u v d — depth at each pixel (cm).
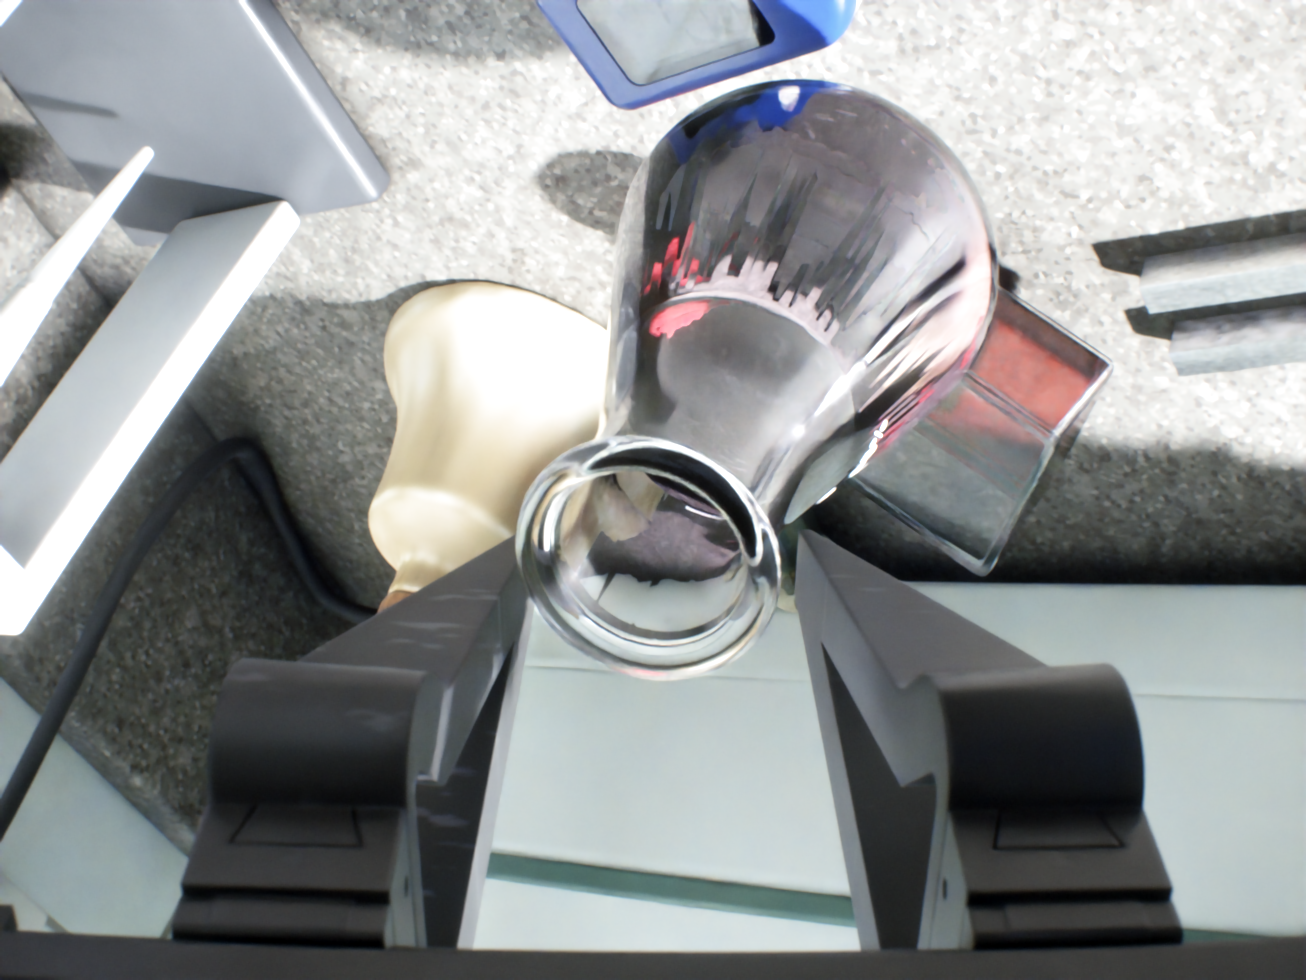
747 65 30.6
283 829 16.1
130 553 47.3
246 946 14.8
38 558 35.5
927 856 20.1
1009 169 34.4
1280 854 34.3
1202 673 38.3
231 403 51.8
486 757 21.1
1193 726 37.5
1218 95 31.2
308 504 54.6
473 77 38.0
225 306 40.1
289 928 15.0
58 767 50.1
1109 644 40.1
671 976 14.6
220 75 39.4
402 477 42.1
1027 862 15.6
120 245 47.8
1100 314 36.4
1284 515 38.8
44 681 47.7
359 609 56.2
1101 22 31.0
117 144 42.8
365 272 44.7
